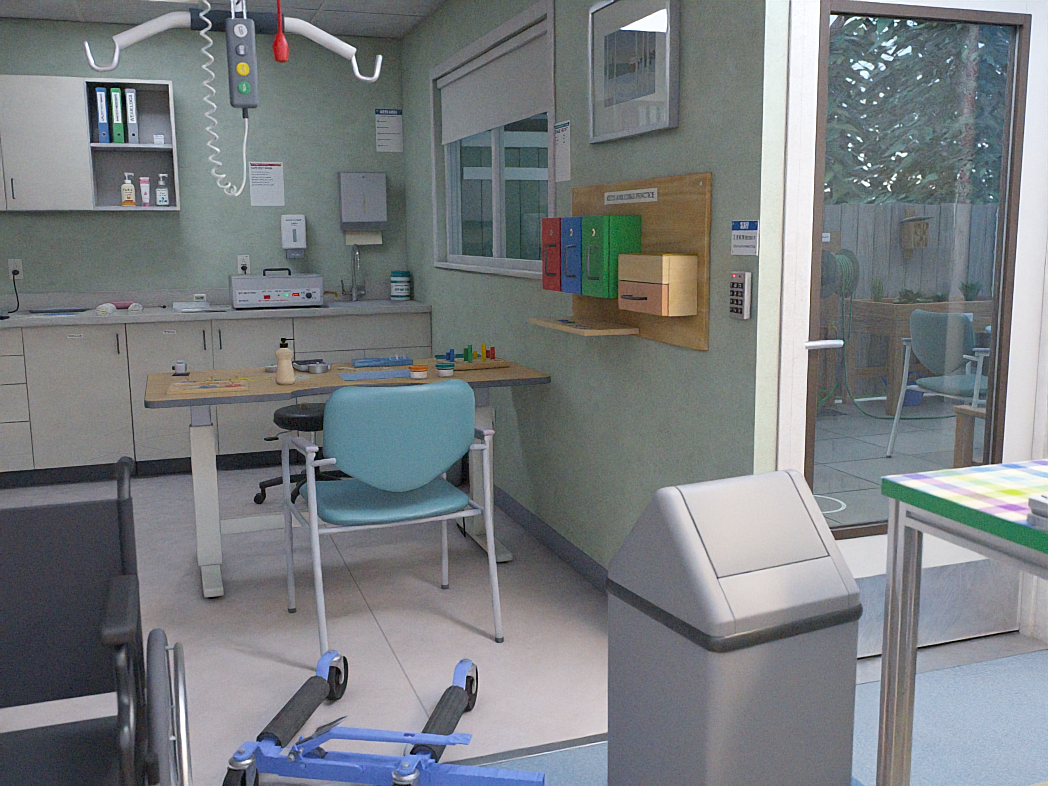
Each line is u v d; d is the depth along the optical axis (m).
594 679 3.019
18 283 5.749
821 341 2.826
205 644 3.306
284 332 5.690
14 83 5.307
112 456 5.484
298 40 6.055
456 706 2.613
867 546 3.072
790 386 2.687
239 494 5.202
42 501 5.105
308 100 6.125
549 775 2.490
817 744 1.895
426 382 3.822
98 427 5.439
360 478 3.114
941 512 1.642
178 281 6.031
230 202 6.063
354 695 2.931
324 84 6.142
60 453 5.395
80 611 1.749
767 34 2.525
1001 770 2.491
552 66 3.860
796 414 2.706
